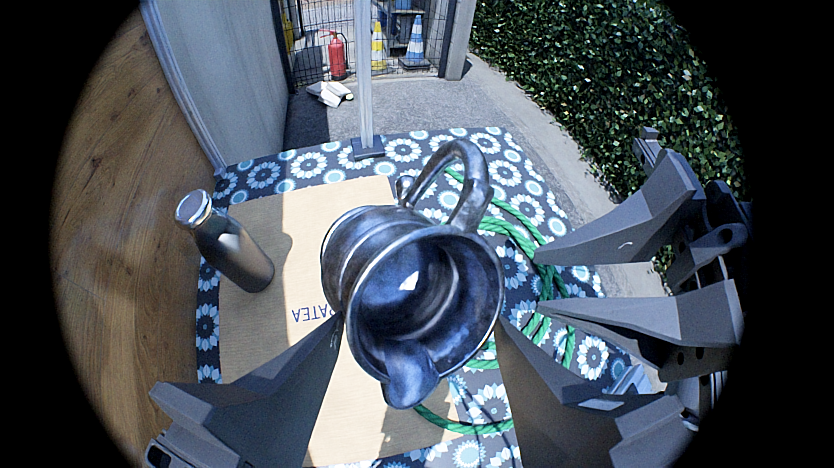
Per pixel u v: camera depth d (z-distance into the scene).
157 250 0.234
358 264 0.102
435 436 0.244
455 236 0.091
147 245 0.214
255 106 1.018
